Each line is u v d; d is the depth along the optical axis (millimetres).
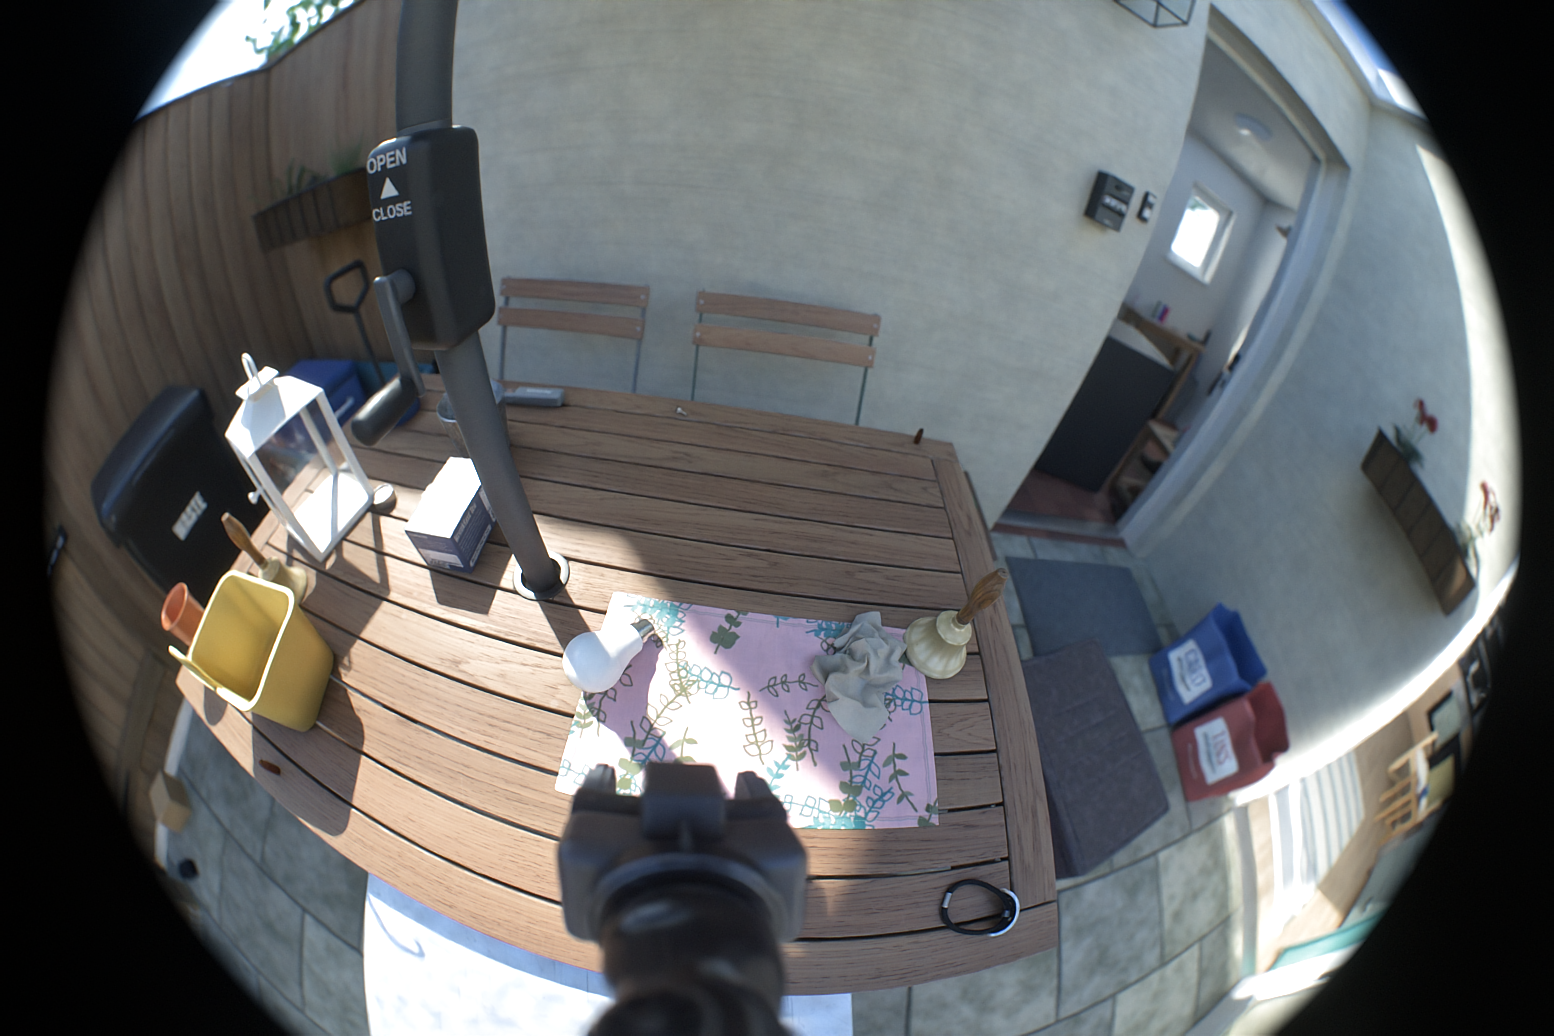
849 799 344
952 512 652
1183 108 511
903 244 925
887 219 887
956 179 800
